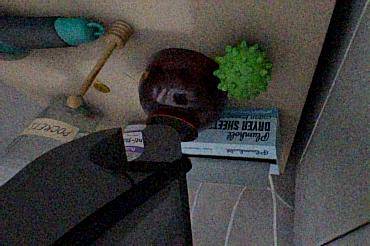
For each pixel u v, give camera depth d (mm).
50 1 267
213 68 293
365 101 188
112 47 259
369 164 169
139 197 85
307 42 257
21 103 728
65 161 122
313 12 228
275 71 298
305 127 450
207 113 289
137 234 83
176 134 154
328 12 226
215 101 290
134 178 107
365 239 165
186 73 272
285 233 506
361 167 182
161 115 269
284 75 302
